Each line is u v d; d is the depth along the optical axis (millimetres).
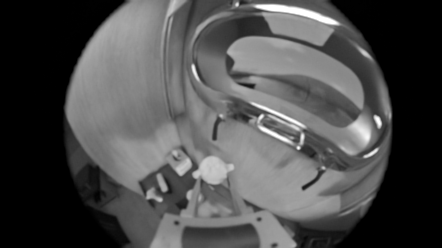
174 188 440
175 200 378
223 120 203
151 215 527
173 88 276
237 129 241
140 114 313
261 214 66
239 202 101
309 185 112
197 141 428
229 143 287
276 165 212
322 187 133
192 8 106
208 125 312
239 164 307
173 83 266
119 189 544
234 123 238
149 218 474
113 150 211
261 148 220
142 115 324
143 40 148
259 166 252
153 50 216
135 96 259
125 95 215
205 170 156
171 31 142
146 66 236
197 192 121
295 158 170
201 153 468
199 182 153
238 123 230
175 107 320
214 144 343
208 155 424
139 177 380
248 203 426
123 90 197
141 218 408
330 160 88
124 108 231
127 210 369
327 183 120
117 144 232
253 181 307
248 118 198
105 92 122
